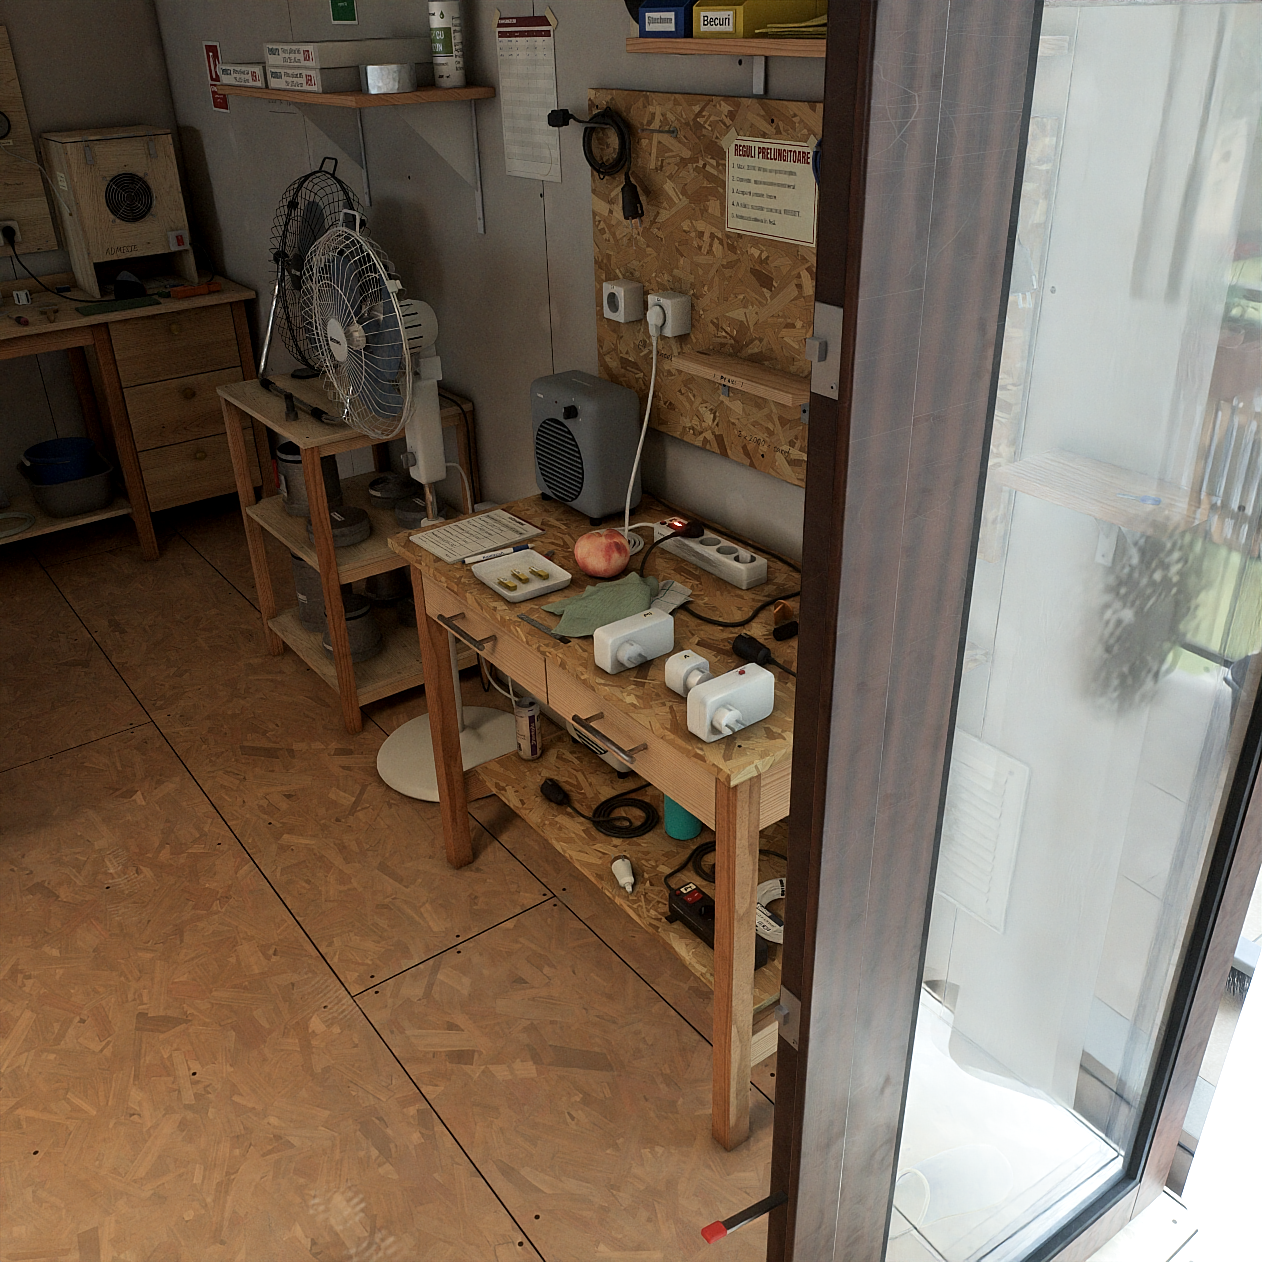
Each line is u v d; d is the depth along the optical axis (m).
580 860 2.206
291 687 3.261
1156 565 1.067
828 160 0.712
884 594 0.807
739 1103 1.871
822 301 0.752
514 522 2.248
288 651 3.445
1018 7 0.690
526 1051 2.106
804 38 1.496
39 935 2.398
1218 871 1.429
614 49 2.064
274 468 3.080
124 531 4.277
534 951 2.330
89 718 3.140
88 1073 2.080
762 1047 1.873
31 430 4.127
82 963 2.325
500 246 2.570
